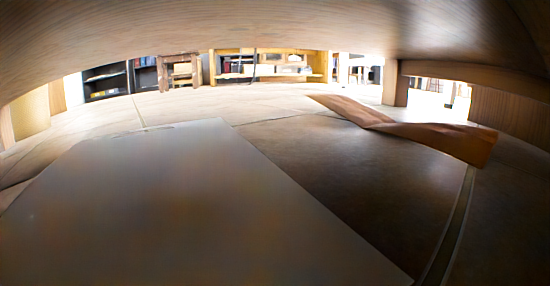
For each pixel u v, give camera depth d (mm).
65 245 65
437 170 168
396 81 560
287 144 235
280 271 71
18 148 281
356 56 2639
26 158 205
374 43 351
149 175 142
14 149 276
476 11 100
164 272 66
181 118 408
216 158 174
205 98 822
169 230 89
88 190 116
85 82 2434
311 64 2804
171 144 213
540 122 242
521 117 298
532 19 55
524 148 245
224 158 174
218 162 166
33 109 416
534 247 61
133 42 247
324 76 2485
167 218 97
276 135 270
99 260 64
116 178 135
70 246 66
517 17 69
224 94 976
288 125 323
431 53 348
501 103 351
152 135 251
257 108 497
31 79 196
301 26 265
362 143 240
